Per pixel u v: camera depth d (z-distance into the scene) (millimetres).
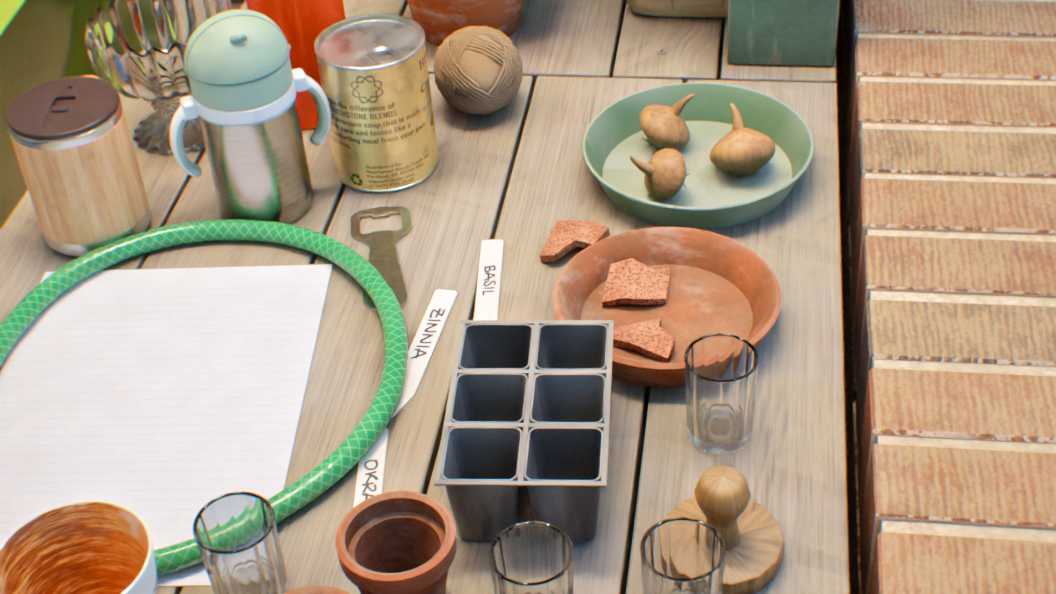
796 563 857
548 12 1370
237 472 935
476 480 841
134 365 1018
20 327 1039
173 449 954
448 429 875
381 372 1001
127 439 963
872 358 967
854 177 1197
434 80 1288
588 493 844
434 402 976
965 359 960
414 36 1133
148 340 1038
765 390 969
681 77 1273
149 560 751
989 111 1178
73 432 970
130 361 1022
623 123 1197
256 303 1063
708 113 1212
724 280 1048
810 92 1242
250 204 1115
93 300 1076
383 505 831
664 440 939
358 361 1011
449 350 1015
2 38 1618
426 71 1134
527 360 957
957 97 1195
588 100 1250
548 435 874
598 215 1125
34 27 1697
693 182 1149
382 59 1109
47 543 786
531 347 926
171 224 1144
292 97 1089
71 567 800
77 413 984
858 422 1035
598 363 956
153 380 1006
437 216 1135
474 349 955
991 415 918
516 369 911
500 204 1151
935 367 958
